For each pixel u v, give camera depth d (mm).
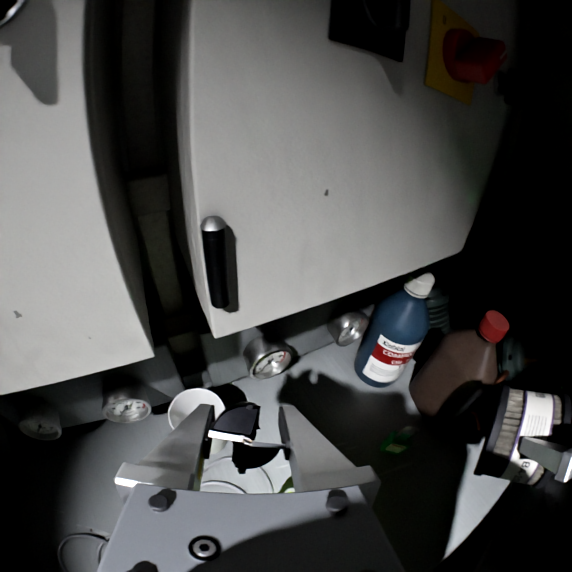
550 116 605
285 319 364
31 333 103
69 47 50
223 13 68
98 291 114
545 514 233
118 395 262
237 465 107
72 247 96
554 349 836
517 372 504
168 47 118
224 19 70
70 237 93
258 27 77
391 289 890
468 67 102
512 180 835
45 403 240
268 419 400
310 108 110
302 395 438
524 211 896
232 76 87
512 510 281
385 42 97
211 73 83
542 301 889
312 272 178
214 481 307
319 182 138
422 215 201
